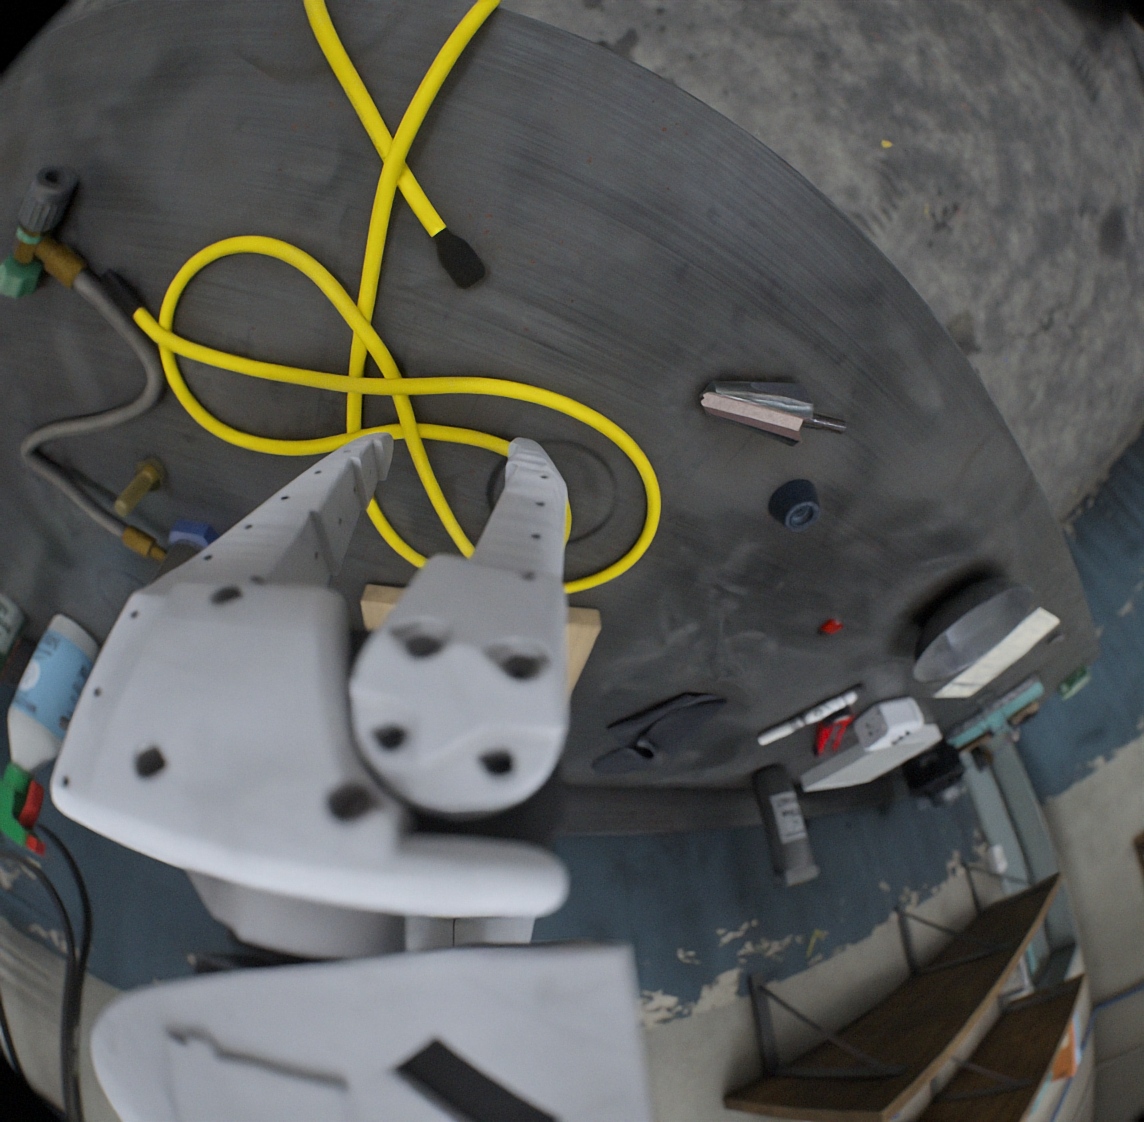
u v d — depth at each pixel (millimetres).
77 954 119
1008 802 1548
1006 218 712
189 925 238
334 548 80
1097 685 1340
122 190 75
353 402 173
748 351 184
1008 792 1570
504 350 174
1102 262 708
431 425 190
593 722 433
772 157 122
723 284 161
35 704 181
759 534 268
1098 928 782
